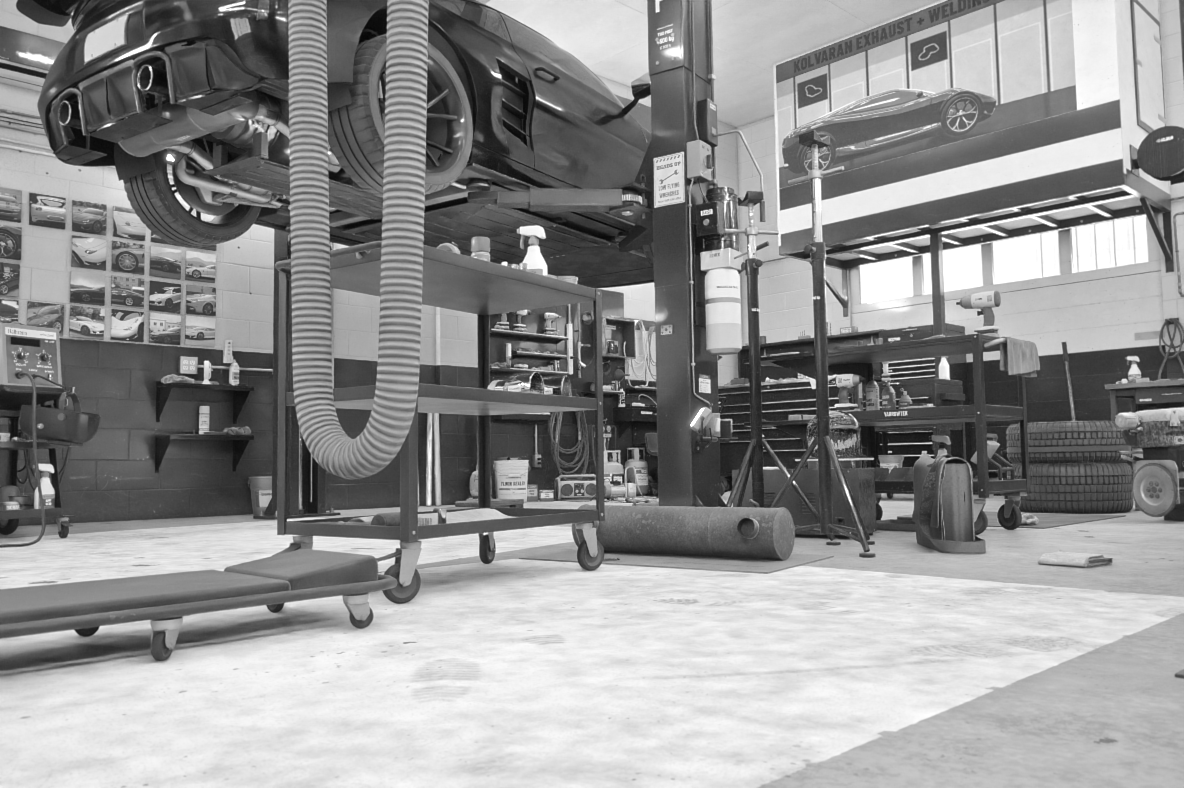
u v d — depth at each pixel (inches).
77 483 235.86
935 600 87.95
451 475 310.86
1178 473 183.71
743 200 152.80
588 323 359.36
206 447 258.48
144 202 188.03
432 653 66.53
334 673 60.55
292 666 62.85
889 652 64.69
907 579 103.44
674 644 68.57
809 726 47.03
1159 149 273.06
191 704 53.12
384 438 78.88
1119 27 278.72
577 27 332.57
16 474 191.33
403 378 78.24
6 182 229.11
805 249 140.17
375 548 151.33
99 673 61.52
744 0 314.73
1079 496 214.15
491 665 62.30
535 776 40.10
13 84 230.76
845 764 41.10
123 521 239.32
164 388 247.16
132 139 166.69
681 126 181.96
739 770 40.51
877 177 331.19
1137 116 284.61
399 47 79.51
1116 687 54.06
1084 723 46.88
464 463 314.76
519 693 54.61
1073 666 59.60
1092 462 215.05
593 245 236.15
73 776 40.94
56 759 43.38
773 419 378.55
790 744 44.10
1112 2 277.54
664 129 184.12
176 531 198.67
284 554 85.31
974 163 306.06
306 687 56.82
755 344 150.89
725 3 316.61
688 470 177.34
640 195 189.09
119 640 73.27
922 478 141.59
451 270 98.96
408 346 78.54
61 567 128.66
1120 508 214.76
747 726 47.18
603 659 63.70
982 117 304.65
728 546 123.87
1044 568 111.81
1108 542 144.00
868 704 51.08
